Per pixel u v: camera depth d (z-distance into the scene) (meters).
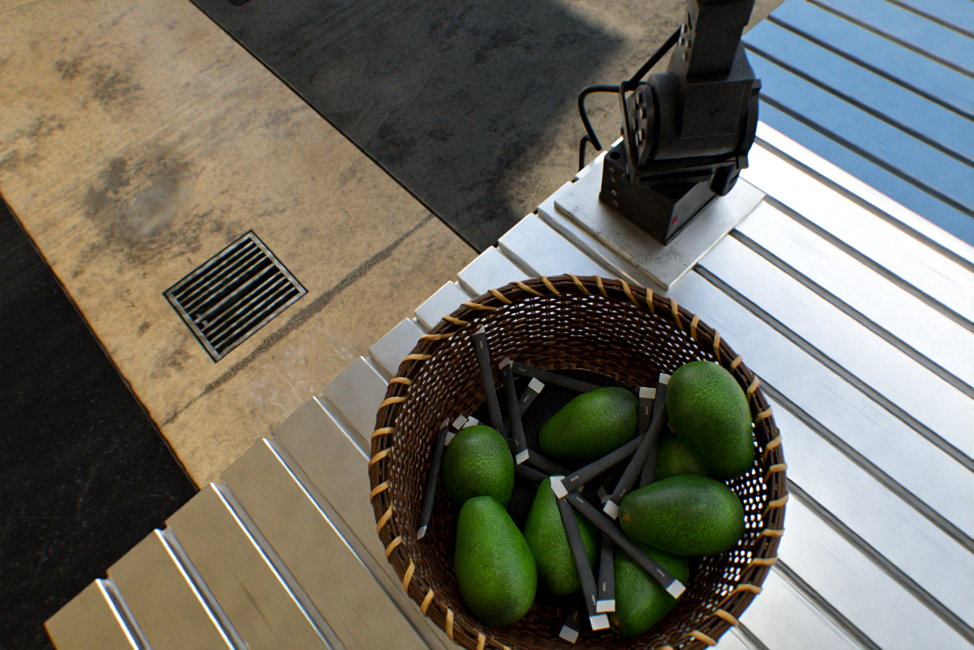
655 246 0.642
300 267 1.762
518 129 1.927
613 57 2.035
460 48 2.119
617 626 0.435
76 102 2.168
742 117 0.487
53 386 1.653
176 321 1.717
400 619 0.511
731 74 0.466
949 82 0.719
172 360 1.662
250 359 1.641
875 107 0.712
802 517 0.520
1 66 2.293
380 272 1.731
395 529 0.445
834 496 0.525
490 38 2.129
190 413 1.586
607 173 0.632
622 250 0.644
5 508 1.510
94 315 1.750
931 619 0.479
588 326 0.566
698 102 0.475
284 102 2.075
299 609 0.521
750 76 0.463
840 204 0.657
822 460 0.539
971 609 0.480
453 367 0.555
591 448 0.508
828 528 0.514
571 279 0.525
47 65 2.274
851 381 0.579
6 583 1.428
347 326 1.661
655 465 0.485
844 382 0.569
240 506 0.578
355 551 0.545
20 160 2.060
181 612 0.529
